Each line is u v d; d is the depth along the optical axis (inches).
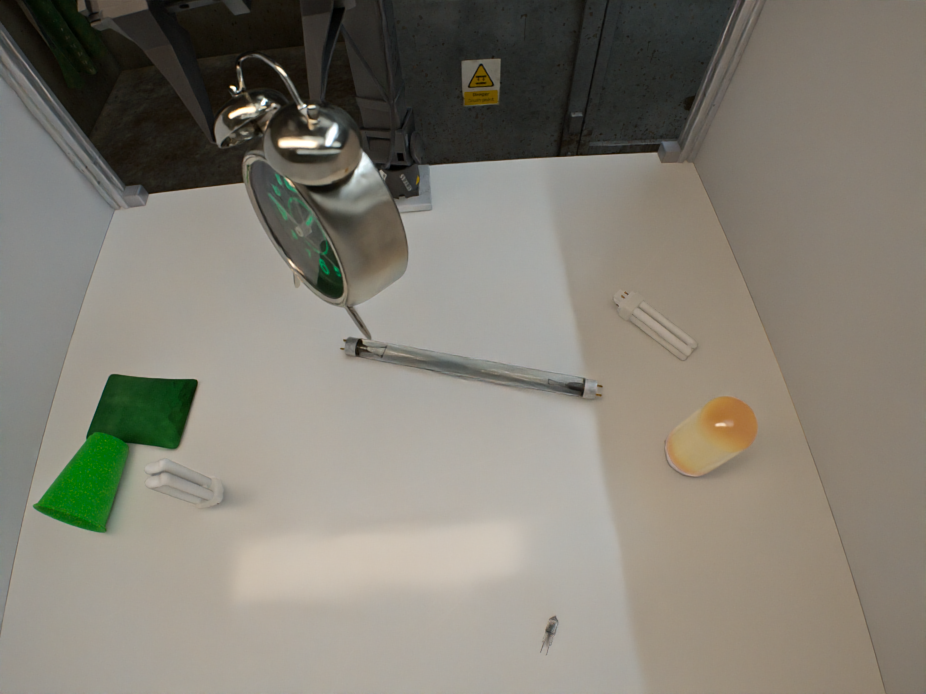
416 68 56.08
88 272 28.19
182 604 20.10
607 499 22.27
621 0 49.80
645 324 25.65
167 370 25.43
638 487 22.51
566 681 18.83
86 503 19.79
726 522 21.67
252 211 30.64
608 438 23.63
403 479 22.77
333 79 83.39
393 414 24.27
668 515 21.88
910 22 14.95
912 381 16.91
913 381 16.87
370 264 10.98
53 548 21.02
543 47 55.07
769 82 23.45
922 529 16.56
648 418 24.08
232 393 24.81
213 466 23.02
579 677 18.89
